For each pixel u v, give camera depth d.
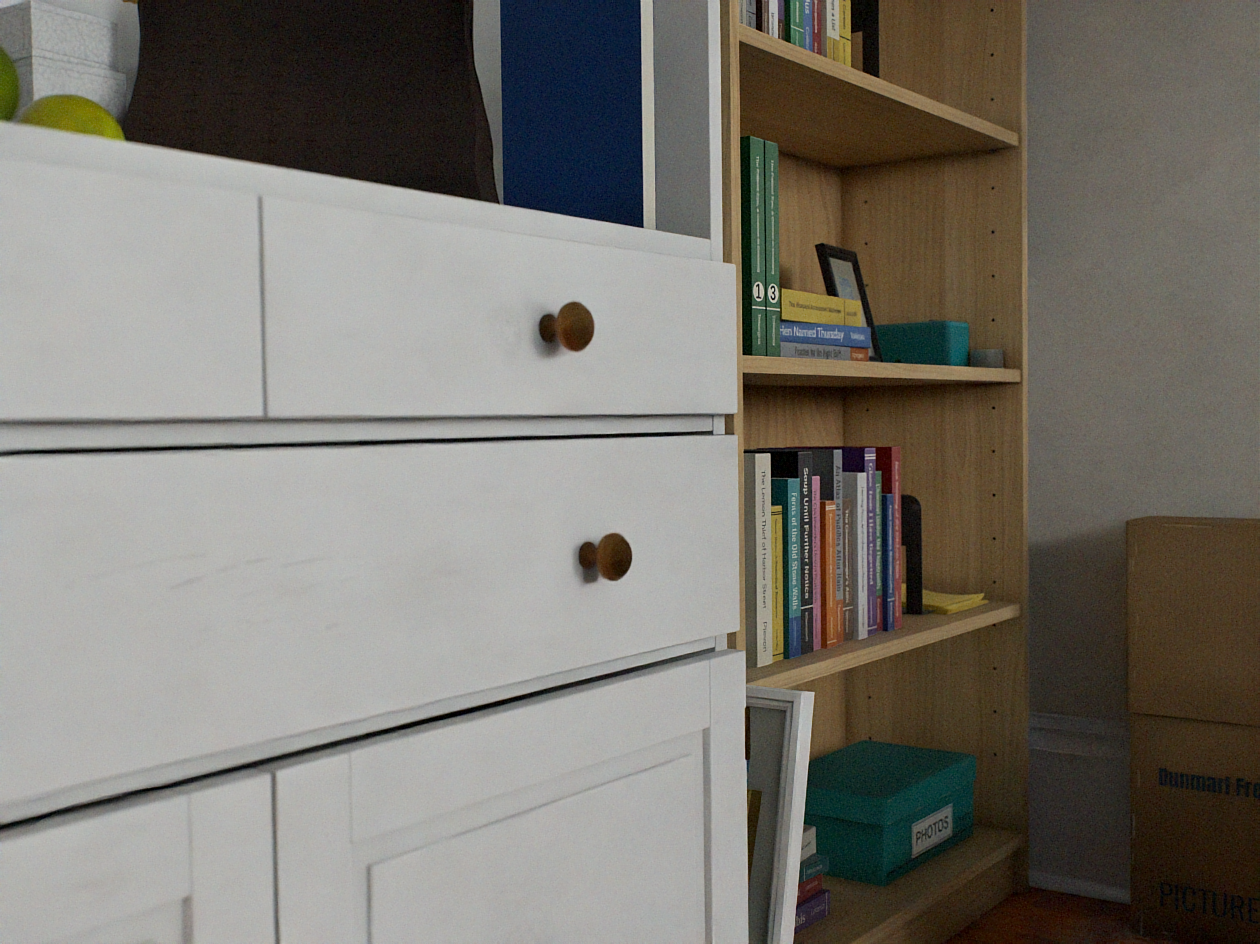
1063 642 2.151
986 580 2.147
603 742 1.056
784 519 1.647
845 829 1.921
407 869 0.900
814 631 1.710
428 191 1.035
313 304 0.830
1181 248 2.030
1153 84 2.044
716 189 1.205
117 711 0.730
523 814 0.990
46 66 1.055
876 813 1.888
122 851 0.733
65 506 0.706
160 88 1.072
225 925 0.785
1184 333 2.032
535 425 1.021
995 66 2.109
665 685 1.119
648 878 1.108
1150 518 1.982
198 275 0.767
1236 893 1.881
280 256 0.811
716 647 1.212
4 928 0.682
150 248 0.743
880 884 1.894
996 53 2.107
